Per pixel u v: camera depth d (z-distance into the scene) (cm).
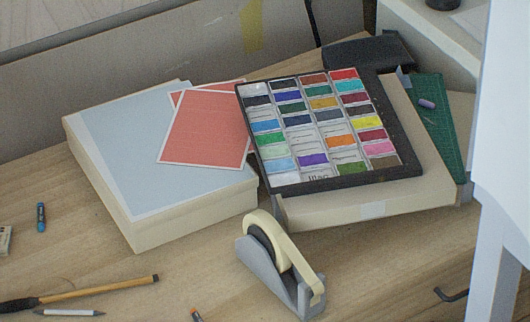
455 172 168.9
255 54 214.5
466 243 167.2
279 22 213.9
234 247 167.7
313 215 157.8
